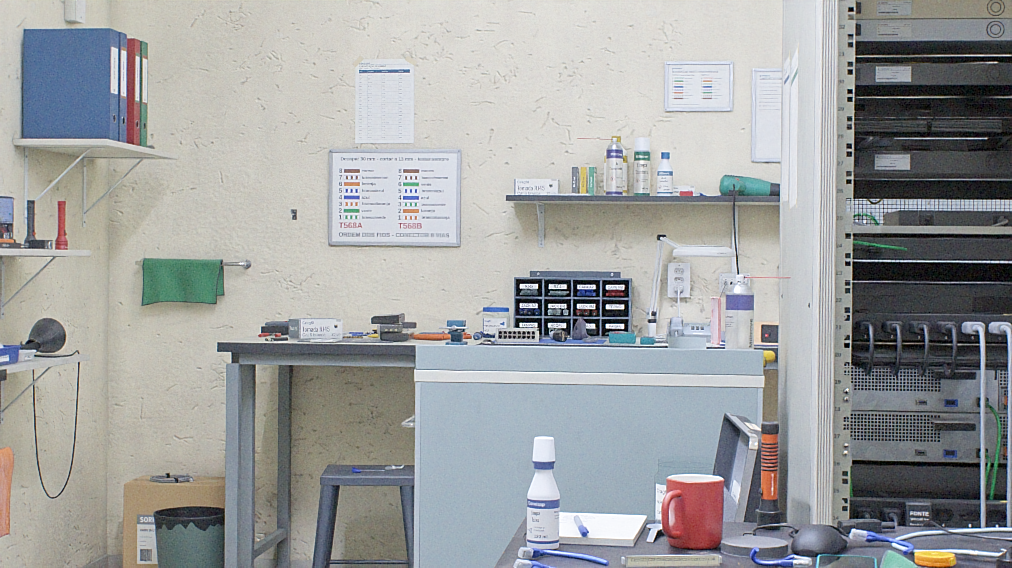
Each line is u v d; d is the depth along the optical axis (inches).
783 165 136.68
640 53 221.08
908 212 127.88
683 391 125.59
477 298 223.82
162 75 228.14
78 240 217.64
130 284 228.98
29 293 201.47
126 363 229.17
